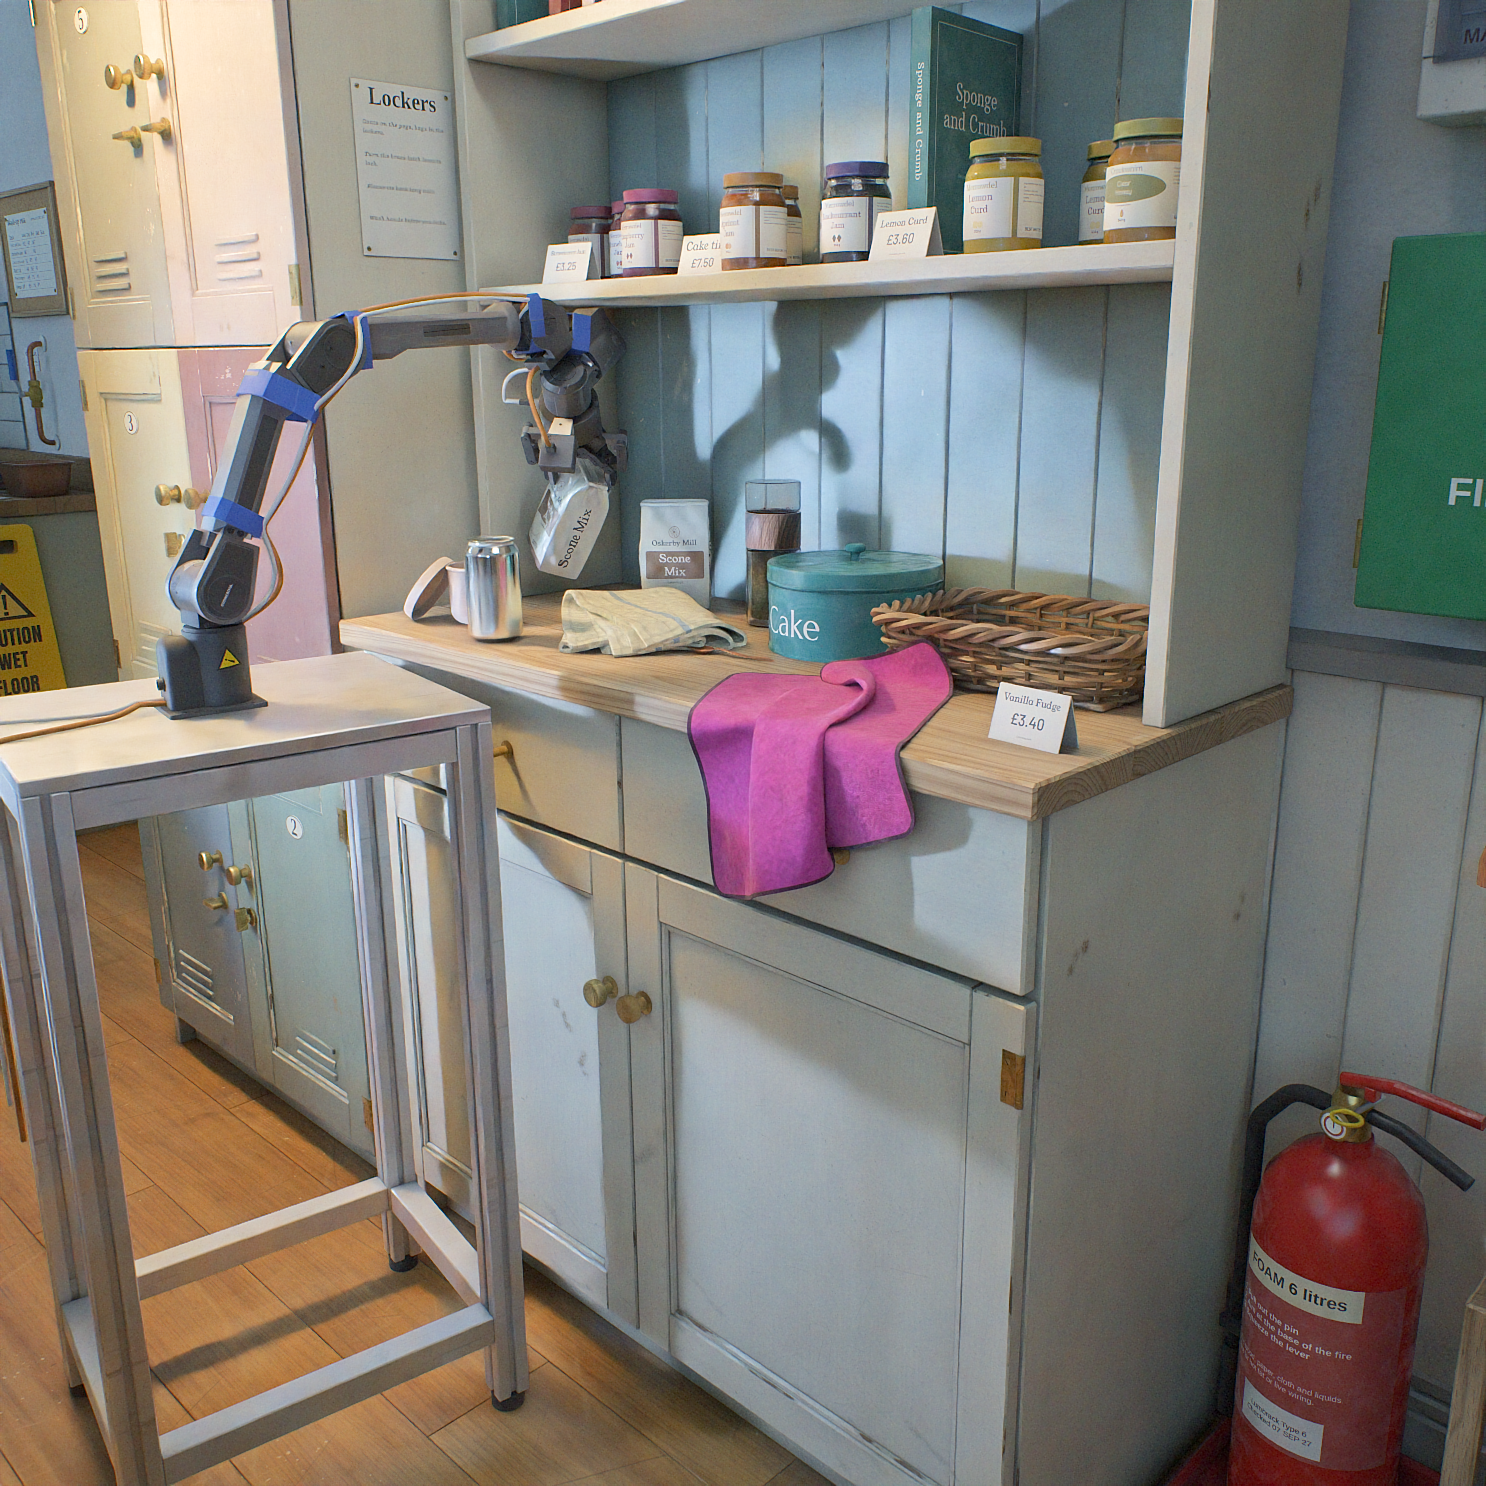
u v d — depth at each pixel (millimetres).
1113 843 1238
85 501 3626
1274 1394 1380
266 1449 1641
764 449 1869
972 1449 1332
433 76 1838
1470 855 1371
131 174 2042
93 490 3676
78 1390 1723
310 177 1744
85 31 2055
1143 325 1455
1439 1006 1424
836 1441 1473
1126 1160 1372
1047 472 1569
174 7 1860
